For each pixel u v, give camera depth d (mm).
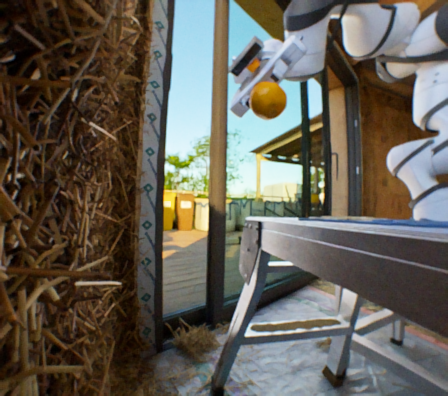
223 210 1027
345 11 489
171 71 907
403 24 562
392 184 3492
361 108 2828
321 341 867
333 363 626
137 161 734
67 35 164
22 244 102
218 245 1006
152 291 773
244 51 456
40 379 152
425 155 606
